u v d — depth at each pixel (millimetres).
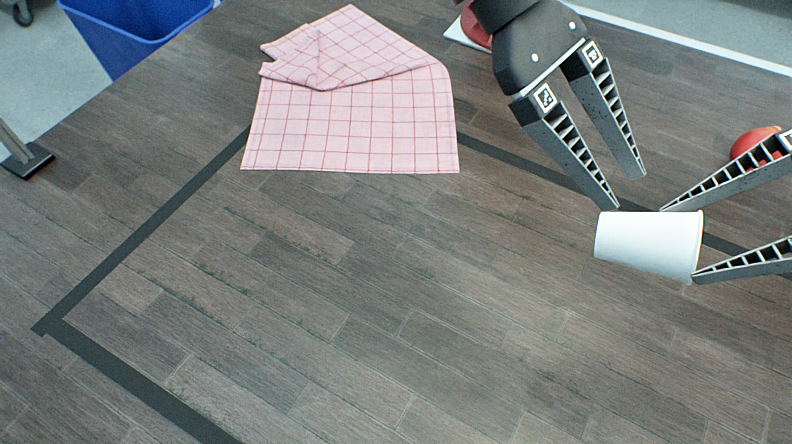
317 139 895
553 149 441
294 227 790
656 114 924
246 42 1058
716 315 699
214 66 1015
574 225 787
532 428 617
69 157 879
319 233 783
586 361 664
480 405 634
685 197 488
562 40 432
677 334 684
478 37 1029
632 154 472
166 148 889
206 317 705
